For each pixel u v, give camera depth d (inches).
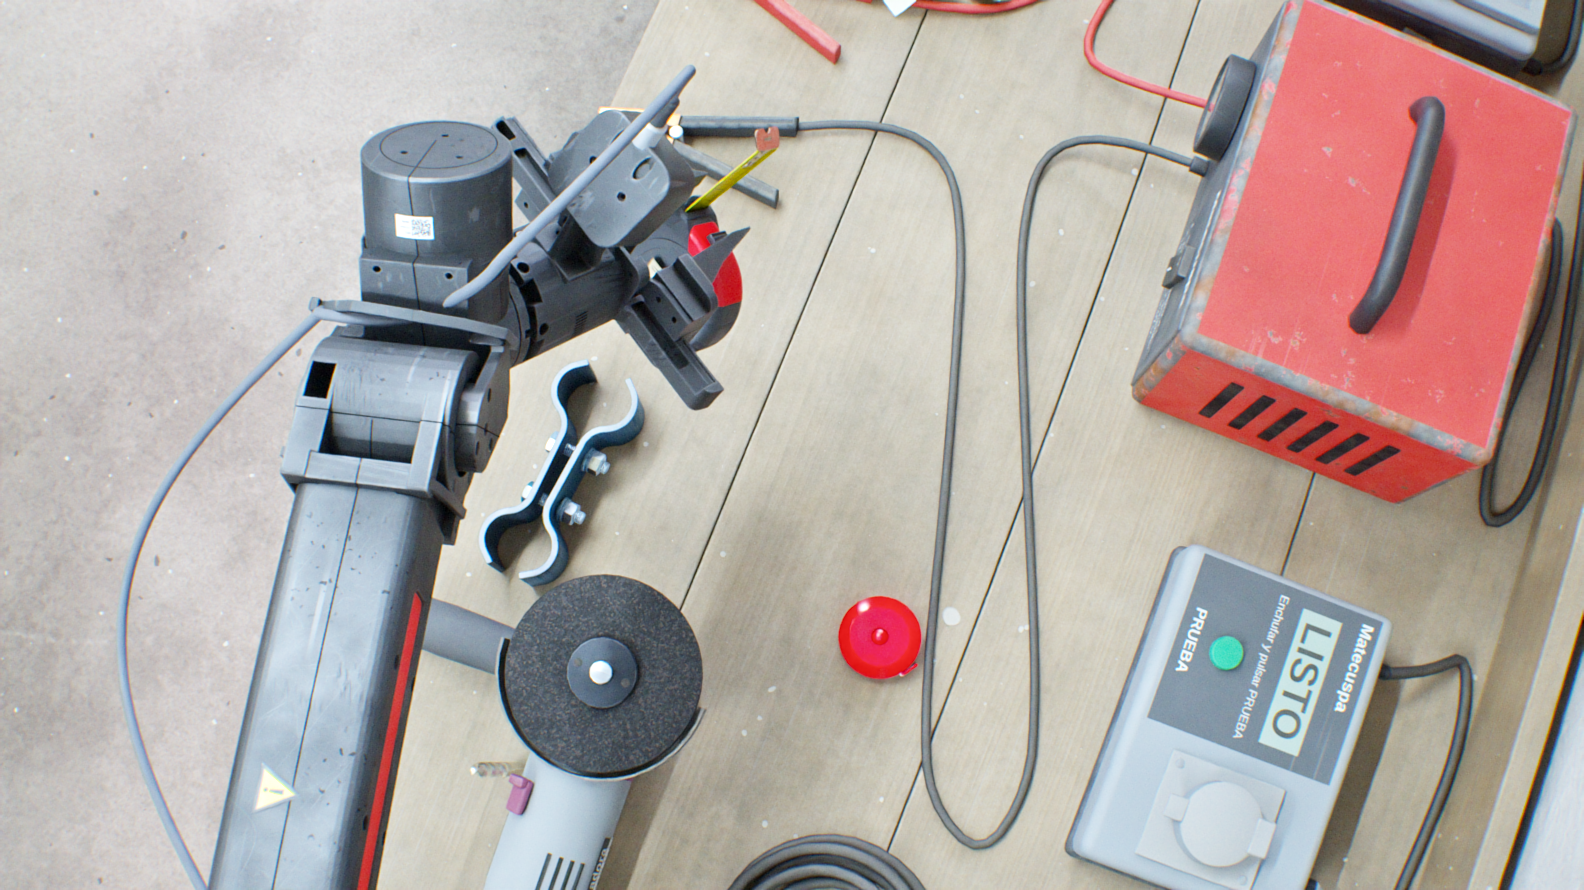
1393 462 35.94
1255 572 36.88
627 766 35.49
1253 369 34.02
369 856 21.81
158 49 80.74
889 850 38.04
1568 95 41.92
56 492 75.91
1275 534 39.48
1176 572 37.38
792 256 41.02
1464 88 35.22
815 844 37.36
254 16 81.03
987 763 38.41
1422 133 33.40
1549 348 40.42
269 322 77.59
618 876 37.92
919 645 38.48
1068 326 40.60
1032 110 41.81
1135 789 35.87
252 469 76.09
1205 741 36.07
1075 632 39.04
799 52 42.18
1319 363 33.89
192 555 75.25
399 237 24.56
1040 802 38.21
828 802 38.25
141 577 75.03
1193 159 39.85
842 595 39.27
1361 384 33.79
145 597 74.84
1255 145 34.94
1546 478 39.45
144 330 77.57
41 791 72.90
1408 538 39.43
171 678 74.03
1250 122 35.32
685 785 38.36
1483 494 39.36
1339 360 33.91
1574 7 42.25
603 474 39.91
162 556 75.24
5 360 77.33
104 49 80.80
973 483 39.80
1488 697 37.96
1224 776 35.76
